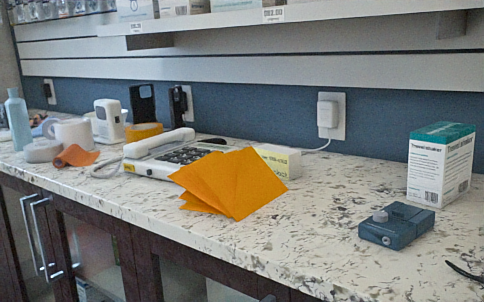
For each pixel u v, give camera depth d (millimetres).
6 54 2007
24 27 1854
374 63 879
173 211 727
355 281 495
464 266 513
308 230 629
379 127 933
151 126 1241
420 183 691
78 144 1156
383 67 869
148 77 1377
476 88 768
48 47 1759
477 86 766
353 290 479
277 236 616
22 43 1905
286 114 1087
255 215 692
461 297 455
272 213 695
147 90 1438
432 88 817
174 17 940
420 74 825
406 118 889
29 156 1077
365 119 950
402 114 893
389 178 822
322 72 962
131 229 792
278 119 1108
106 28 1117
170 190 829
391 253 552
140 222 737
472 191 736
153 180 893
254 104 1148
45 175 973
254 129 1170
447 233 595
